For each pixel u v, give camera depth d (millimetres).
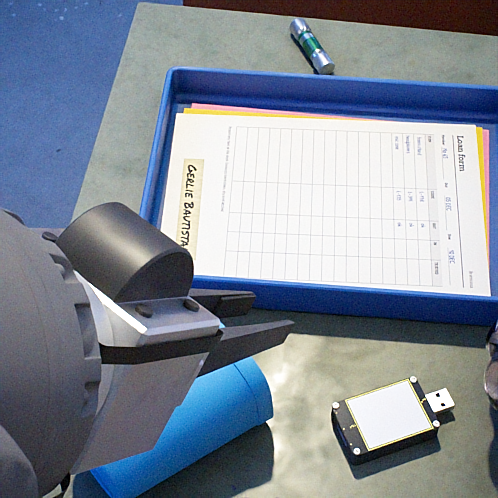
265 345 478
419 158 742
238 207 717
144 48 818
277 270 687
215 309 481
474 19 1041
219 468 615
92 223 361
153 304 363
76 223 361
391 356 658
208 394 579
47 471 294
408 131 756
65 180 1915
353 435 612
